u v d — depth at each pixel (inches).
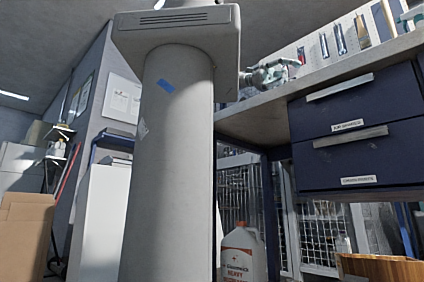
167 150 17.03
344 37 47.78
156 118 18.07
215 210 38.69
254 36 140.91
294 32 137.36
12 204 72.11
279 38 142.15
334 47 48.82
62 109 160.74
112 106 117.77
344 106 26.63
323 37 51.23
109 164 84.47
